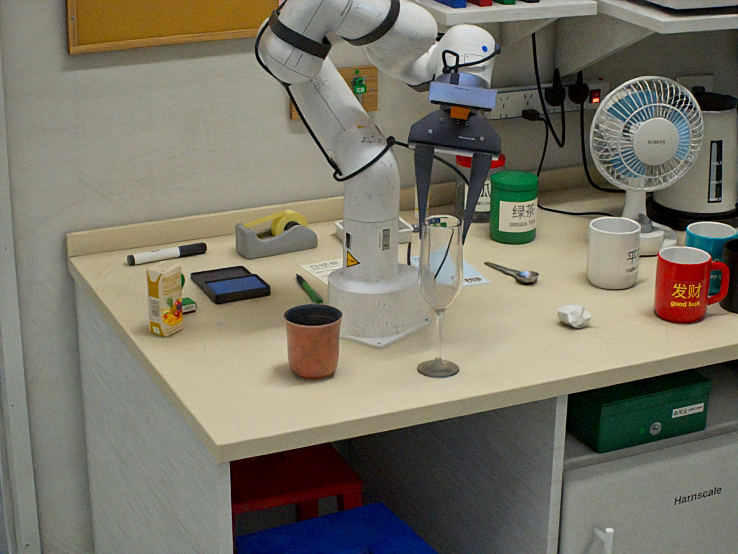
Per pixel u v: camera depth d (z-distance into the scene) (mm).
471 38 2145
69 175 2521
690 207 2703
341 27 2095
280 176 2685
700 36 2963
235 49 2570
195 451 2063
